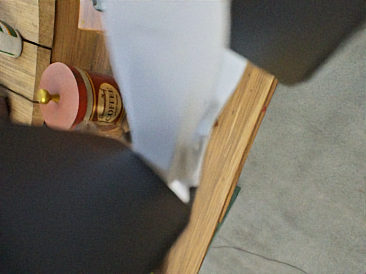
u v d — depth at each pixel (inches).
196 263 12.04
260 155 38.29
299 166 35.31
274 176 37.41
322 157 33.60
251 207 39.94
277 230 37.94
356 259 33.30
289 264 37.50
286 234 37.25
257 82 9.56
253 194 39.54
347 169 32.26
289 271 37.63
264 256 39.51
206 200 11.37
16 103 14.60
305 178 35.02
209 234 11.46
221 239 43.64
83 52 15.49
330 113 32.62
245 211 40.59
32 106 13.65
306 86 33.86
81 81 10.68
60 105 11.20
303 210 35.58
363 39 30.69
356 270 33.54
